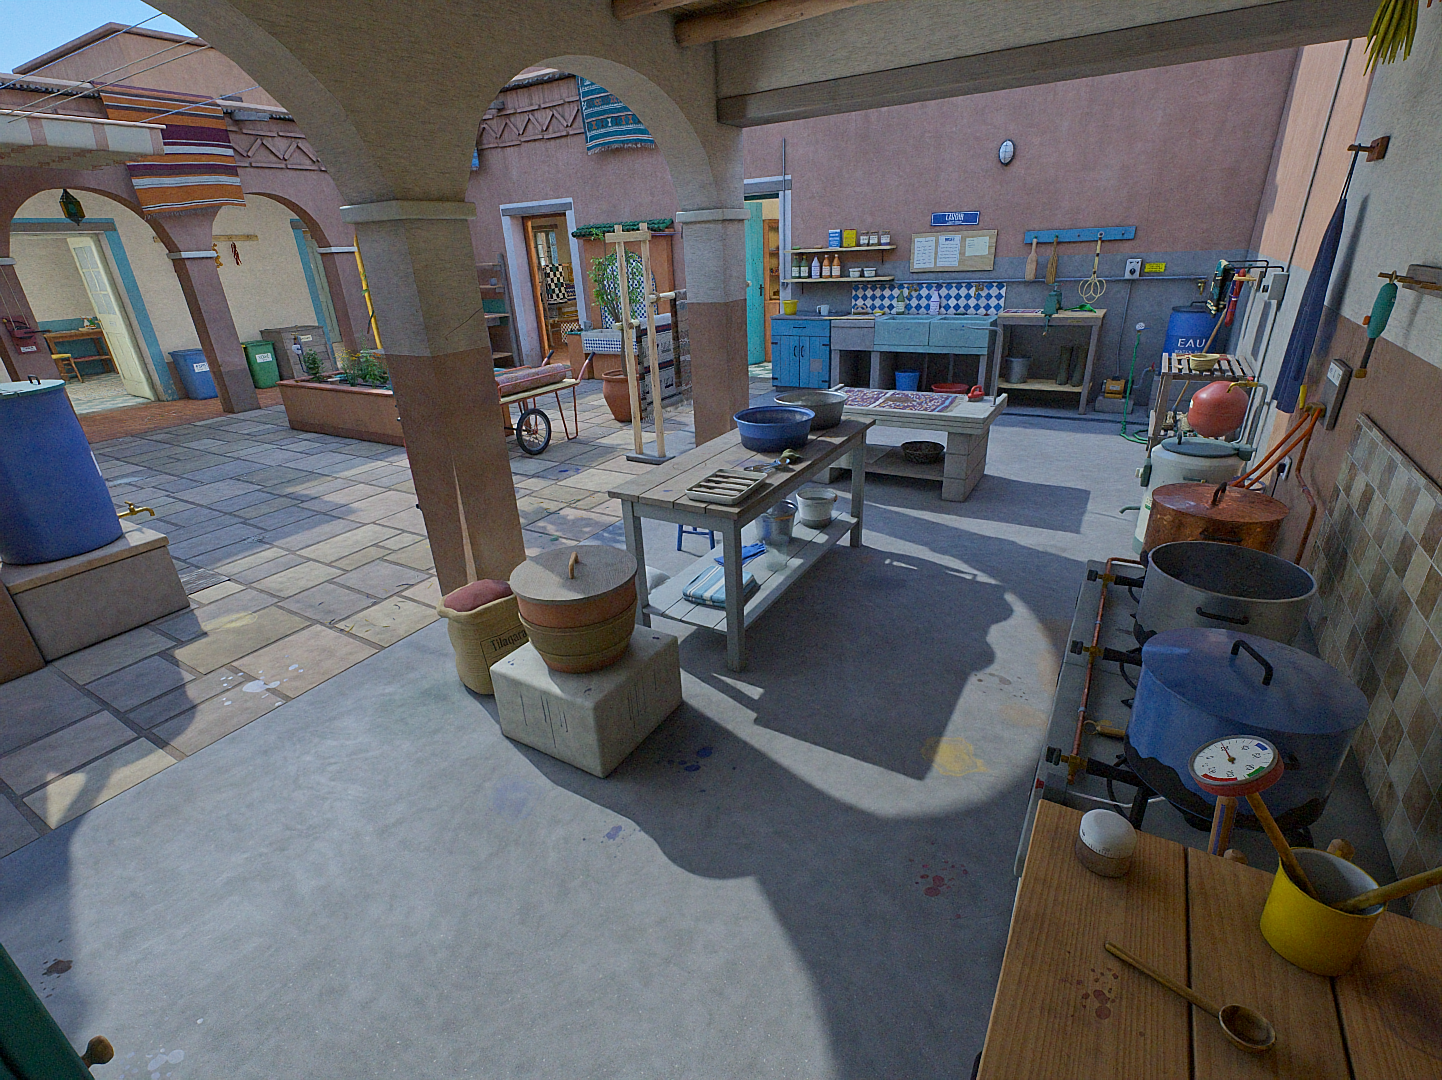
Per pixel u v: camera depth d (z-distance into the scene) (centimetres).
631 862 194.4
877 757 228.8
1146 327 625.1
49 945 179.0
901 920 174.0
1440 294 162.8
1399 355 189.1
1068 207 622.4
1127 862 85.9
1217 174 562.2
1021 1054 68.7
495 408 300.1
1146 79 563.3
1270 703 121.0
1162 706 130.6
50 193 794.0
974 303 690.7
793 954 167.1
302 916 183.4
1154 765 134.4
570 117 848.5
